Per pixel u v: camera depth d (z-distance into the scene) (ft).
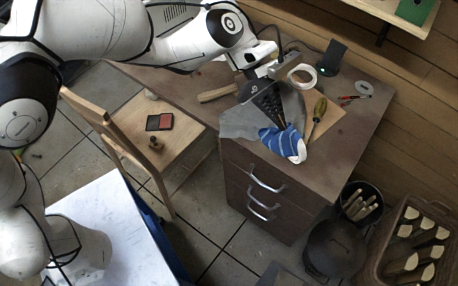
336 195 2.407
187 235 4.506
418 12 1.708
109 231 2.510
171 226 4.564
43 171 4.886
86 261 2.061
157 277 2.333
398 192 4.569
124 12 1.007
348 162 2.594
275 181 2.899
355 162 2.599
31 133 0.827
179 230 4.540
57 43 0.856
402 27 1.843
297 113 2.682
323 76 3.200
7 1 4.169
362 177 4.913
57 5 0.780
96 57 1.074
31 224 1.351
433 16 1.925
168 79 3.022
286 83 2.838
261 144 2.636
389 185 4.593
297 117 2.649
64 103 5.832
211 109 2.823
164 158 3.550
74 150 5.192
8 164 1.060
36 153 5.086
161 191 3.752
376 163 4.412
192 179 5.050
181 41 1.700
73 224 1.907
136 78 3.013
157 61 1.654
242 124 2.688
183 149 3.645
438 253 3.727
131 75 3.037
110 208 2.633
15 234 1.242
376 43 2.915
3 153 1.011
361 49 3.109
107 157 5.163
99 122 2.344
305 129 2.745
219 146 4.757
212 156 5.330
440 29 2.344
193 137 3.748
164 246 3.696
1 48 0.725
